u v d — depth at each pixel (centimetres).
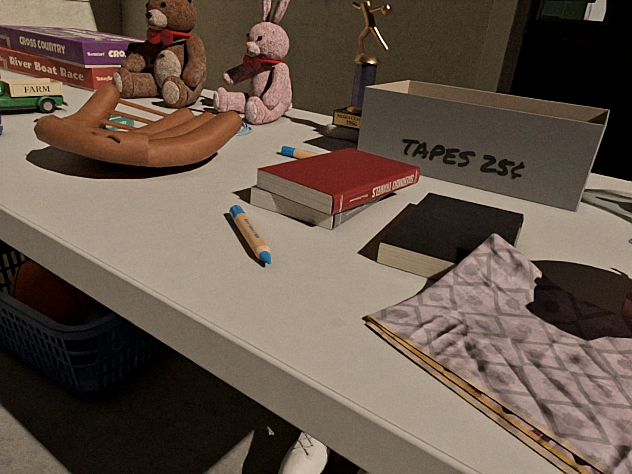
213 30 267.1
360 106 88.6
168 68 106.8
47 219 47.1
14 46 127.5
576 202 62.7
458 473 24.8
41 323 107.2
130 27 306.2
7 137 71.9
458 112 66.8
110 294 40.8
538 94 623.8
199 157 62.0
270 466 109.8
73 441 111.3
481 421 27.5
